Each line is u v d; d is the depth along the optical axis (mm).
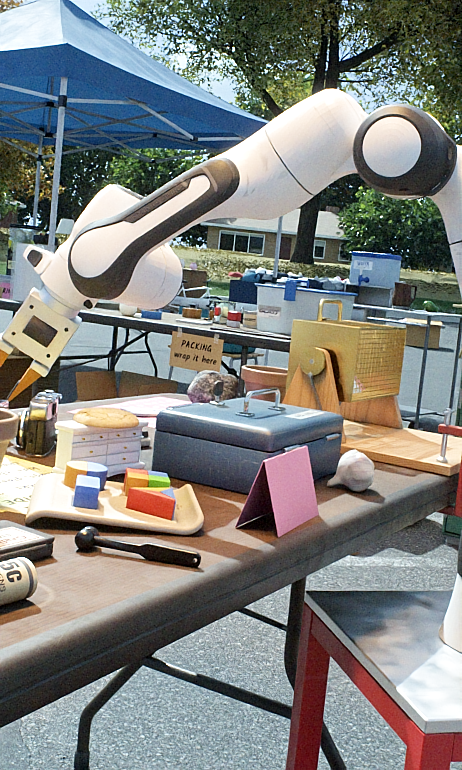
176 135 7487
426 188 1124
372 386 1692
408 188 1116
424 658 1149
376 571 3435
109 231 1213
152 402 1941
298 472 1135
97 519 1003
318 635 1296
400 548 3766
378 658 1134
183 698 2280
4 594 757
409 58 38940
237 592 942
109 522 1005
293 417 1341
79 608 785
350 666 1186
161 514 1041
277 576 1013
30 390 5486
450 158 1118
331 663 2576
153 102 6862
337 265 35593
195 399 1879
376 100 38997
